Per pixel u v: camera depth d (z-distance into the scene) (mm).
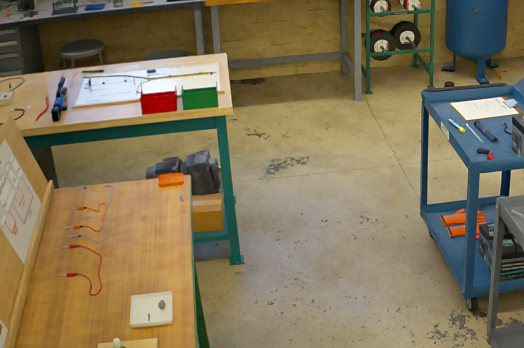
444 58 6903
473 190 3408
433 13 6097
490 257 3790
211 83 3895
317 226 4437
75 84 3900
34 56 5528
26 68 5250
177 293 2350
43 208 2684
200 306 3238
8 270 2231
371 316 3723
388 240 4331
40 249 2512
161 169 4615
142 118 3552
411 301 3841
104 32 5932
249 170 5014
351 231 4402
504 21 6377
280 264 4084
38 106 3632
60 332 2129
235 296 3813
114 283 2372
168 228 2686
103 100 3678
